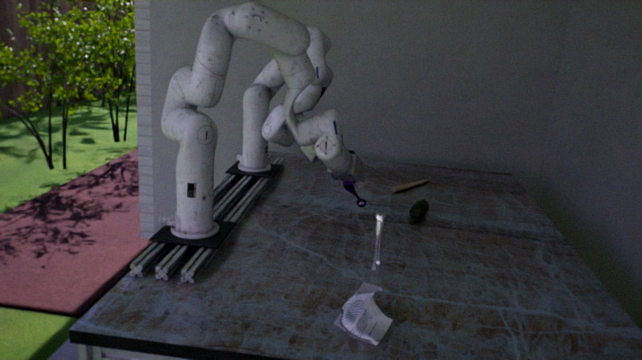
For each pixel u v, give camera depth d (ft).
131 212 15.680
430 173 7.679
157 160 12.012
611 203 5.842
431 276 4.462
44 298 10.749
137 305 3.703
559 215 7.466
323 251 4.803
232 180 6.429
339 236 5.168
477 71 8.261
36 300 10.653
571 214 7.011
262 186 6.230
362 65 8.444
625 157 5.612
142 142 11.937
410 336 3.567
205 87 4.330
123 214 15.482
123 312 3.604
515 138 8.469
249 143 6.622
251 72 8.683
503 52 8.140
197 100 4.364
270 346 3.350
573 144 7.191
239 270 4.328
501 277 4.532
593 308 4.107
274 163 7.223
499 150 8.550
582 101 7.011
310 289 4.103
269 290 4.043
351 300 3.719
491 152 8.574
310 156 6.160
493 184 7.345
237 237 4.974
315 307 3.848
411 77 8.405
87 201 16.307
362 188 6.743
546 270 4.730
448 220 5.817
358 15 8.246
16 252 12.637
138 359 3.448
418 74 8.380
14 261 12.190
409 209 6.083
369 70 8.452
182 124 4.366
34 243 13.186
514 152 8.530
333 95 8.627
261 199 6.065
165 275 4.068
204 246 4.462
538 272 4.678
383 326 3.559
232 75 8.733
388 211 5.968
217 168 9.203
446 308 3.961
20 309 10.468
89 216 15.150
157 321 3.529
